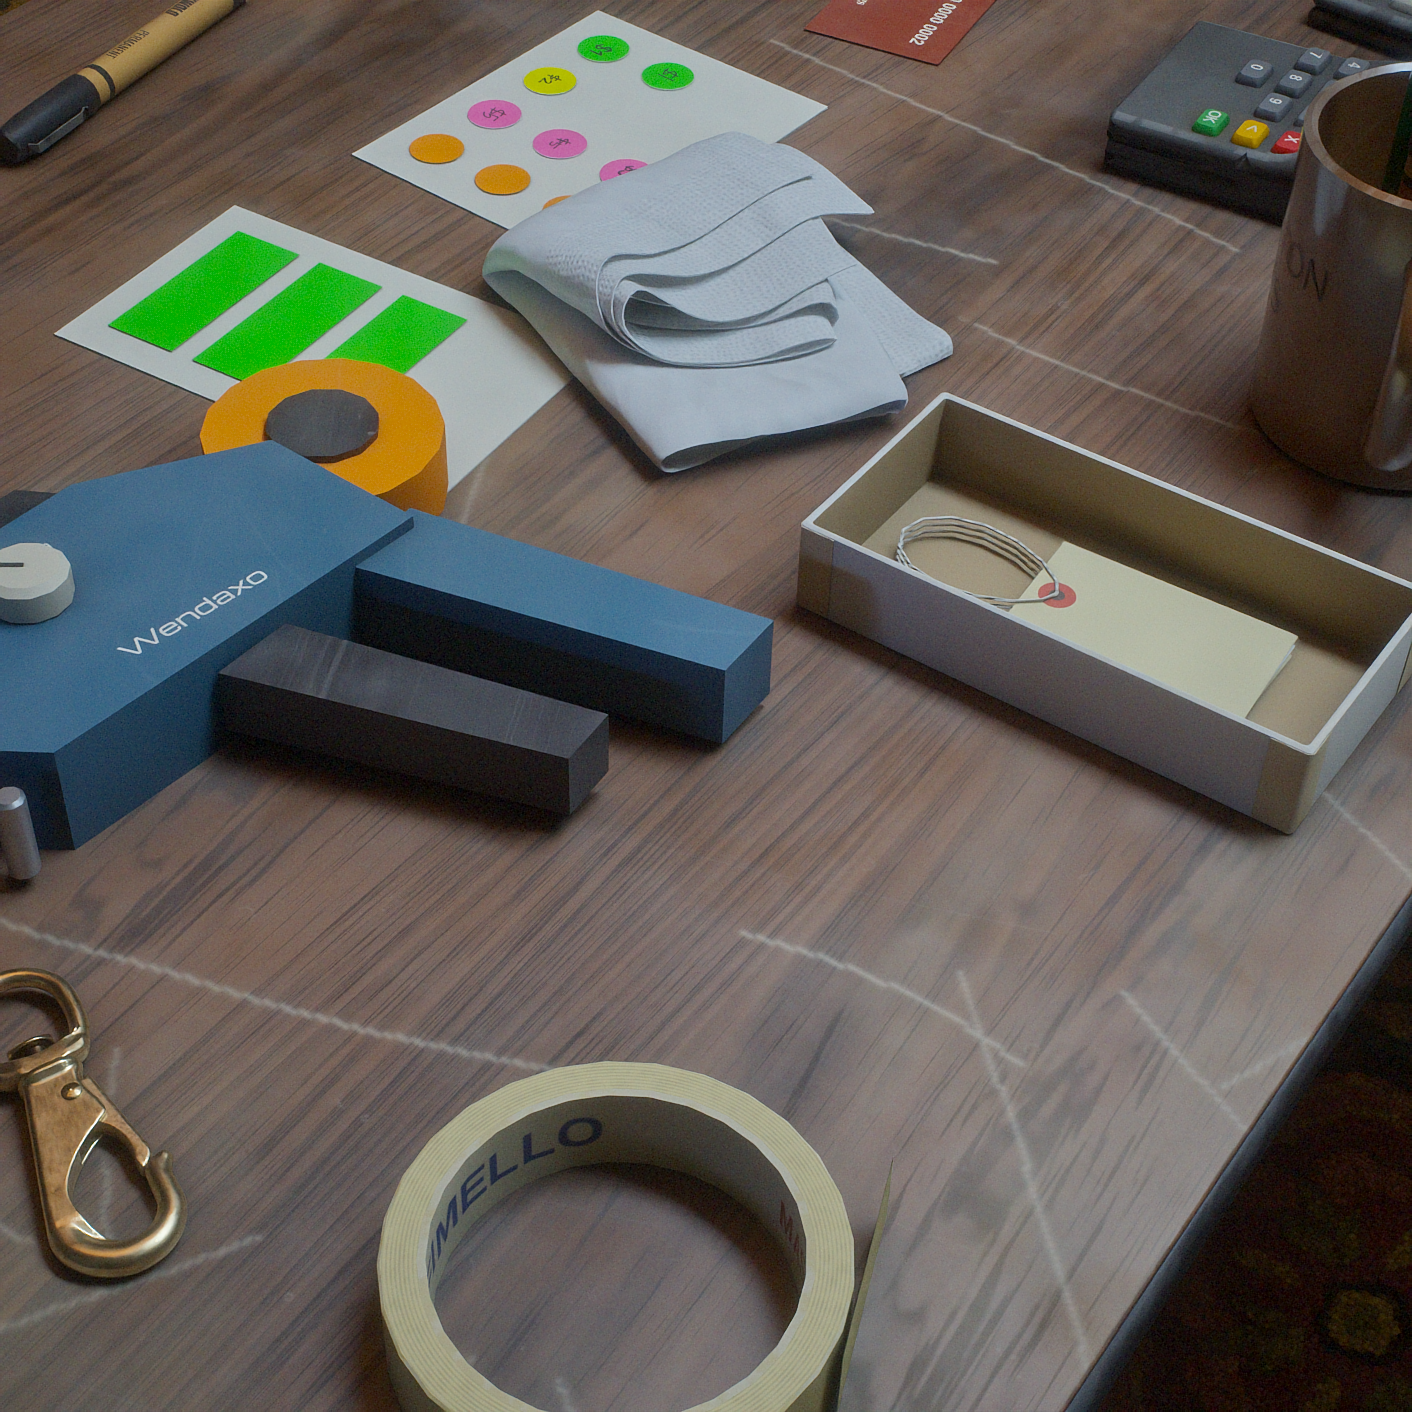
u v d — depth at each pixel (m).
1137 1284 0.535
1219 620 0.683
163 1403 0.509
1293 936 0.608
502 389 0.761
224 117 0.871
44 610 0.627
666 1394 0.513
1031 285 0.809
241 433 0.697
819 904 0.611
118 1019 0.580
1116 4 0.945
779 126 0.876
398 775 0.640
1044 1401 0.514
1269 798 0.628
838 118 0.882
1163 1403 1.351
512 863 0.619
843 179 0.853
